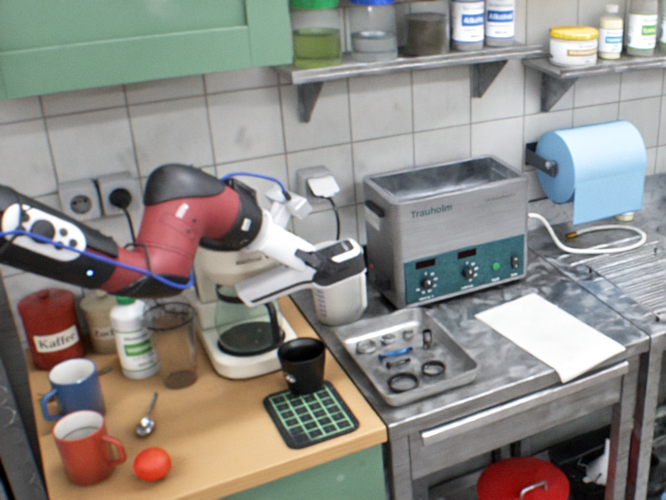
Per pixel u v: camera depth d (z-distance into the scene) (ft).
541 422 5.726
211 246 4.762
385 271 5.972
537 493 6.630
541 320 5.998
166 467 4.252
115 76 4.132
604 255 7.016
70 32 3.946
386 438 4.877
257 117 5.660
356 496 5.002
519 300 6.237
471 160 6.422
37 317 4.892
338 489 4.899
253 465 4.467
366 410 4.969
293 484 4.693
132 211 5.405
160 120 5.285
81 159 5.087
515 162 7.092
